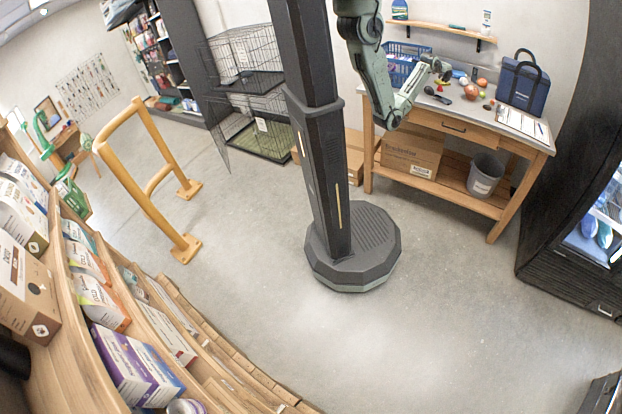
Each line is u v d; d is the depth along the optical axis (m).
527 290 1.099
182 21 2.051
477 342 1.016
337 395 1.014
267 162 2.353
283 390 0.969
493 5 0.810
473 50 1.112
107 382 0.242
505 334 0.982
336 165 0.797
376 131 2.116
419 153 1.431
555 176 0.948
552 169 1.010
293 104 0.725
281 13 0.497
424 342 1.112
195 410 0.426
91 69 3.381
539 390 0.642
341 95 2.059
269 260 1.648
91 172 3.201
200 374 0.811
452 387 0.892
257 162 2.381
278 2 0.477
